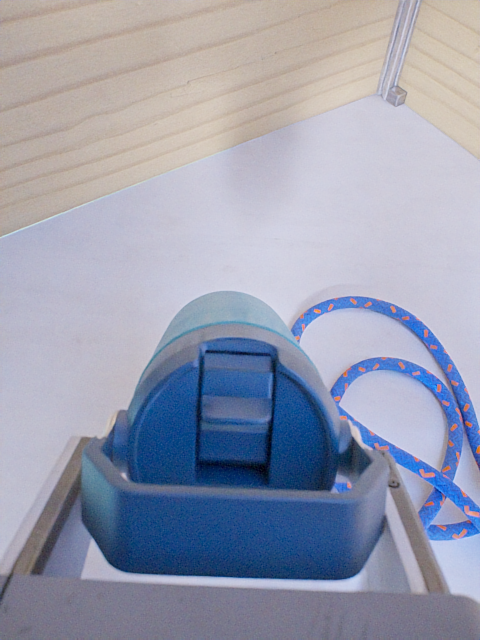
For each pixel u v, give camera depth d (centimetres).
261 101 63.8
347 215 60.5
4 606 8.9
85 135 53.8
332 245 57.8
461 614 9.1
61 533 12.2
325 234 58.7
